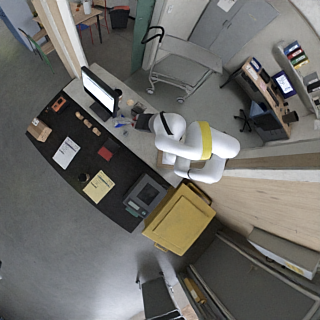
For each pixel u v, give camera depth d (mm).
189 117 2059
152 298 1326
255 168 356
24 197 1435
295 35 662
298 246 434
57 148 822
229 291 1108
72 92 776
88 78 546
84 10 908
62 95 826
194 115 2081
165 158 855
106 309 1612
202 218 1077
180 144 374
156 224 1000
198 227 1067
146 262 1846
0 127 1295
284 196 328
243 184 509
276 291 646
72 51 522
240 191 585
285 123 1739
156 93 1949
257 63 1621
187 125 2046
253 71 1580
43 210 1517
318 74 793
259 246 701
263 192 425
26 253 1345
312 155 180
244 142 2327
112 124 842
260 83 1597
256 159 376
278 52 1105
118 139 927
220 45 1587
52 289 1389
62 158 829
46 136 784
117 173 920
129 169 939
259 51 1407
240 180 503
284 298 505
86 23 1248
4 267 1098
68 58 550
